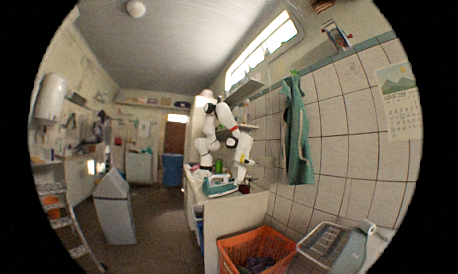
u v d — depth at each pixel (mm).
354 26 221
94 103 1555
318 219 421
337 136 429
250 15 957
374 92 236
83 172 1016
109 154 1344
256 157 1037
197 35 1318
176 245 901
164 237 983
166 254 725
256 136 1071
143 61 1744
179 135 5159
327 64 456
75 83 855
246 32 1242
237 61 1635
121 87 2623
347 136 378
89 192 1074
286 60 754
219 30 1237
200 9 889
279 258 531
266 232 684
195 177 1043
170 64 1973
